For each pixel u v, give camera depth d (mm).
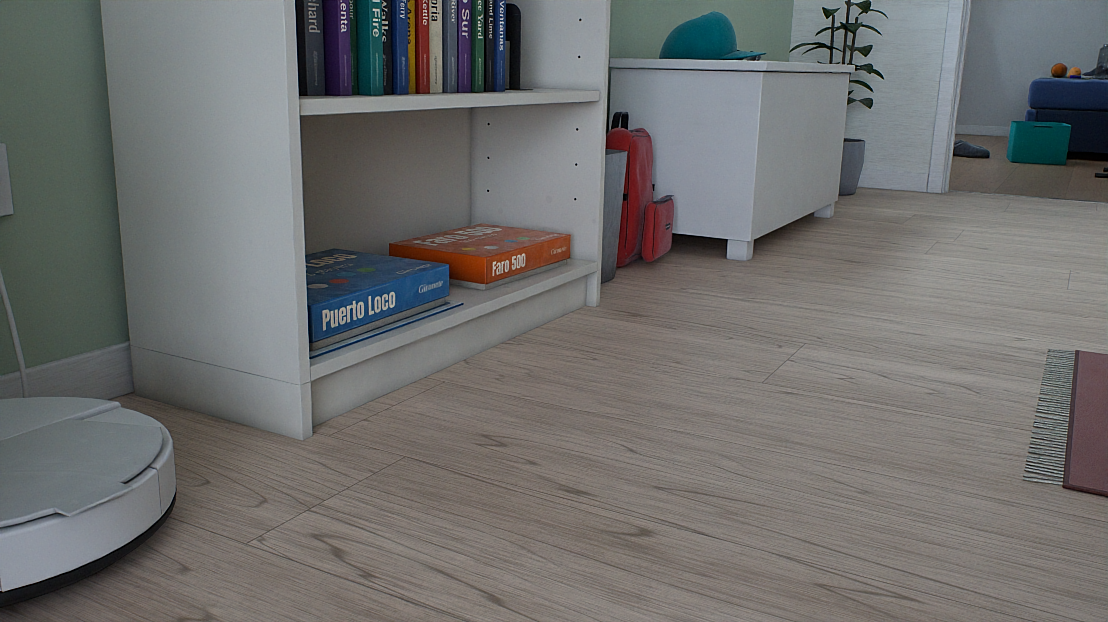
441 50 1371
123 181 1209
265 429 1174
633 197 2115
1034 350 1593
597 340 1593
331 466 1077
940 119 3584
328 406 1210
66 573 780
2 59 1092
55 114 1157
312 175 1500
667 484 1051
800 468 1101
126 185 1208
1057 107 5224
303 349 1126
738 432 1205
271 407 1161
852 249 2456
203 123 1120
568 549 905
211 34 1085
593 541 921
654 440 1173
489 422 1220
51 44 1141
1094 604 830
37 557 759
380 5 1217
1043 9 6805
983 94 7102
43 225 1163
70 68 1166
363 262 1420
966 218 3026
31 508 768
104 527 802
